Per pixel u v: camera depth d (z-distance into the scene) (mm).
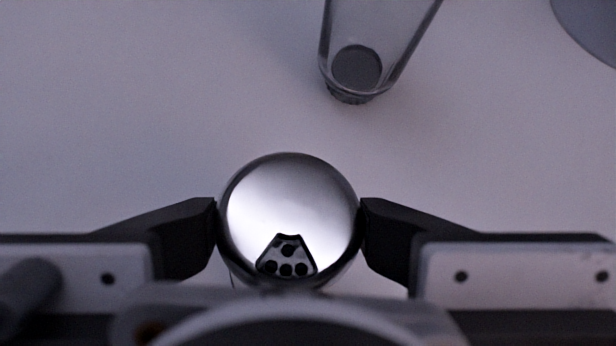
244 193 134
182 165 268
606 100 328
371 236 132
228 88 297
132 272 74
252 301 50
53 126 270
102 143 269
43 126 270
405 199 274
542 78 331
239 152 276
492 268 76
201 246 130
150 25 313
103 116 277
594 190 292
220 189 264
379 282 249
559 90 327
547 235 84
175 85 293
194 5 326
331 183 139
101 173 260
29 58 290
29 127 268
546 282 77
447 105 310
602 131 314
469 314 77
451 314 77
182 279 126
